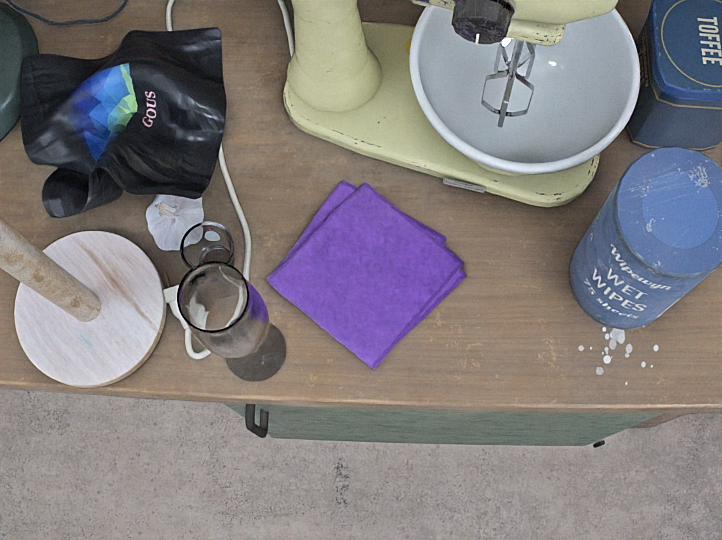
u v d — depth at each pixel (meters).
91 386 0.867
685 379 0.858
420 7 0.968
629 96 0.787
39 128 0.907
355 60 0.849
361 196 0.908
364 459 1.735
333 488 1.723
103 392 0.889
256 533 1.706
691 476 1.699
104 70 0.910
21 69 0.943
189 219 0.876
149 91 0.926
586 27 0.845
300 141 0.934
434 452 1.734
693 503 1.685
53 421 1.774
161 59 0.928
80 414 1.776
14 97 0.938
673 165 0.702
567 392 0.860
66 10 0.987
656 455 1.713
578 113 0.868
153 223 0.876
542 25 0.670
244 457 1.744
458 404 0.862
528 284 0.888
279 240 0.908
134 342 0.870
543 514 1.695
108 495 1.733
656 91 0.816
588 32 0.847
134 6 0.983
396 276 0.887
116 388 0.877
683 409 0.861
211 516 1.717
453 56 0.874
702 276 0.692
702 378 0.857
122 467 1.747
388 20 0.966
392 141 0.898
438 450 1.734
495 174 0.886
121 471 1.745
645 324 0.866
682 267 0.681
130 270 0.889
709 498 1.686
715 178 0.699
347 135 0.902
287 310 0.890
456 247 0.900
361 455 1.737
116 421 1.770
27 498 1.736
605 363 0.865
